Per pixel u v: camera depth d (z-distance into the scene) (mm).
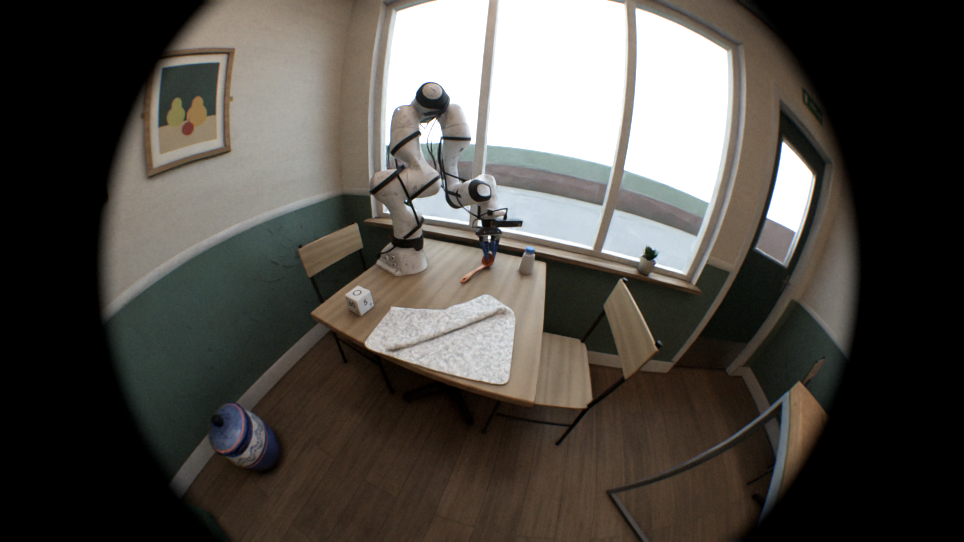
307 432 672
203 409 314
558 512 493
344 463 606
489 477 671
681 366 1158
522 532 424
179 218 280
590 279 1027
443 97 564
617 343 609
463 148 717
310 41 506
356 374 1074
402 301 649
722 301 835
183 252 321
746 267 679
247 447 328
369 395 974
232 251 579
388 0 535
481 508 534
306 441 627
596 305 1083
